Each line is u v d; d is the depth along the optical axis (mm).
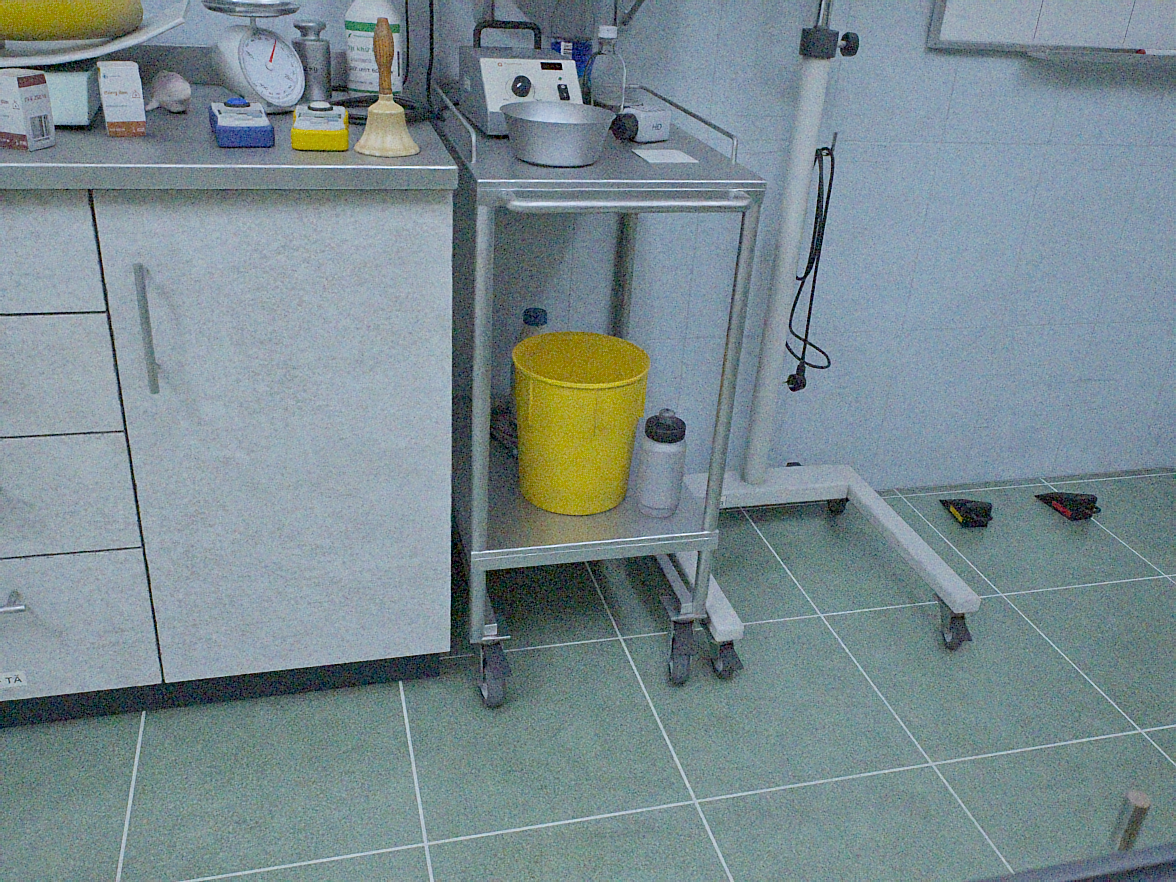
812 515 2359
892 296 2252
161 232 1284
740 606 2030
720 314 2164
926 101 2067
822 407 2336
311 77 1630
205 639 1559
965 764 1685
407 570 1595
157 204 1268
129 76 1302
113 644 1523
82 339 1317
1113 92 2165
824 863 1489
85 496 1411
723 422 1603
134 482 1440
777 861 1487
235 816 1496
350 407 1451
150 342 1298
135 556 1469
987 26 2009
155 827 1469
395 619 1630
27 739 1602
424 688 1762
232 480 1455
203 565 1503
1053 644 1988
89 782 1534
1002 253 2274
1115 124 2201
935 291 2274
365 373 1434
